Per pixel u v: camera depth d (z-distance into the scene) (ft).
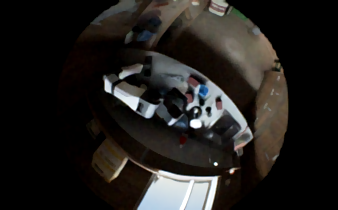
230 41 1.692
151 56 1.579
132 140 1.621
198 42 2.856
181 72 1.659
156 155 1.625
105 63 1.514
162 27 1.101
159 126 2.457
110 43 0.953
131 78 2.038
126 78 2.116
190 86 1.769
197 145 2.474
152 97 0.716
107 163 0.448
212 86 1.577
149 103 0.668
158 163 1.444
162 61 1.628
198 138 2.548
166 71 1.747
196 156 2.038
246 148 2.392
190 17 1.069
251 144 2.040
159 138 2.102
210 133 2.728
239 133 1.850
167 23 0.980
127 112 2.186
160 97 0.754
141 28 1.128
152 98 0.706
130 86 0.713
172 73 1.734
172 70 1.694
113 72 0.613
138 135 1.832
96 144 0.746
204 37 2.448
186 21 1.448
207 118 2.043
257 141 1.488
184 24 1.646
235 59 2.377
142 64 1.355
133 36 1.372
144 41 1.514
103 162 0.397
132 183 0.597
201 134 2.406
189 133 2.429
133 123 2.030
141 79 2.054
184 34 2.731
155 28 1.143
